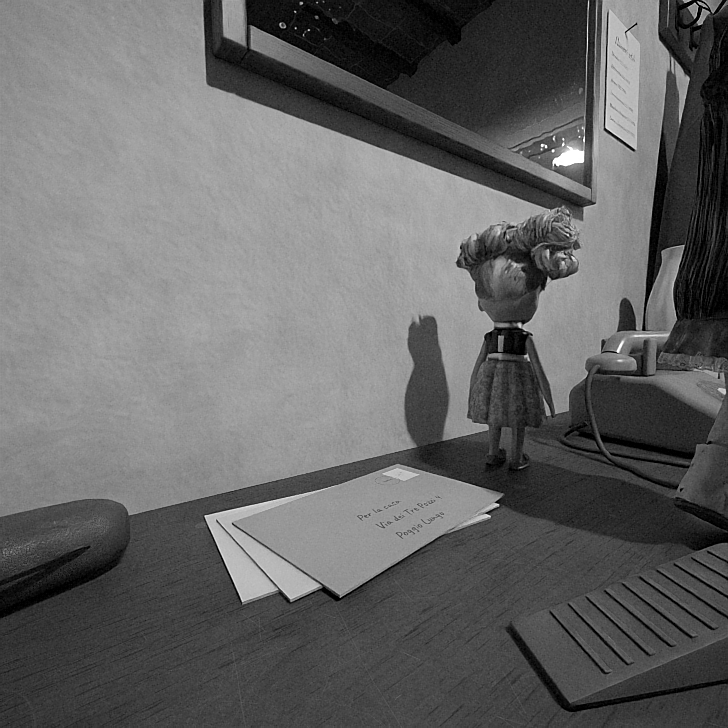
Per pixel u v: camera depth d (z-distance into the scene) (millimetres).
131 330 300
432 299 494
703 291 233
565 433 509
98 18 279
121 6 286
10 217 256
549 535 262
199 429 334
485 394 388
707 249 236
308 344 392
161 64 303
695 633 150
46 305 270
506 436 526
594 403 501
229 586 211
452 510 291
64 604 198
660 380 442
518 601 197
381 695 145
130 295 299
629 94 799
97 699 145
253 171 350
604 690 140
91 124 279
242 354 353
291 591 201
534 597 200
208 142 327
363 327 432
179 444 325
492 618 185
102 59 281
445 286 507
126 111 291
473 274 418
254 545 247
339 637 174
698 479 253
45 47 262
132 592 207
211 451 341
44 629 181
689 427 417
